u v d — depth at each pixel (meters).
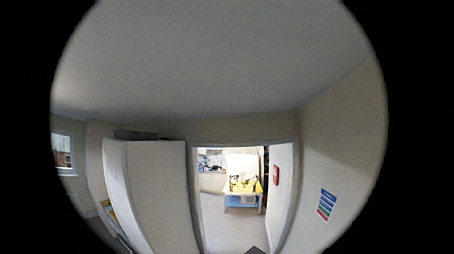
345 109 0.210
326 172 0.298
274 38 0.146
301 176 0.548
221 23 0.125
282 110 0.731
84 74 0.114
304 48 0.148
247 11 0.098
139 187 0.338
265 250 0.507
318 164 0.383
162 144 0.589
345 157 0.191
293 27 0.106
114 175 0.308
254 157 2.370
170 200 0.523
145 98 0.410
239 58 0.219
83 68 0.094
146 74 0.241
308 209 0.331
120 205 0.269
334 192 0.189
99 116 0.635
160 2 0.067
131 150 0.356
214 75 0.294
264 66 0.243
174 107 0.591
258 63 0.233
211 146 0.812
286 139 0.664
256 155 2.368
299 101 0.519
